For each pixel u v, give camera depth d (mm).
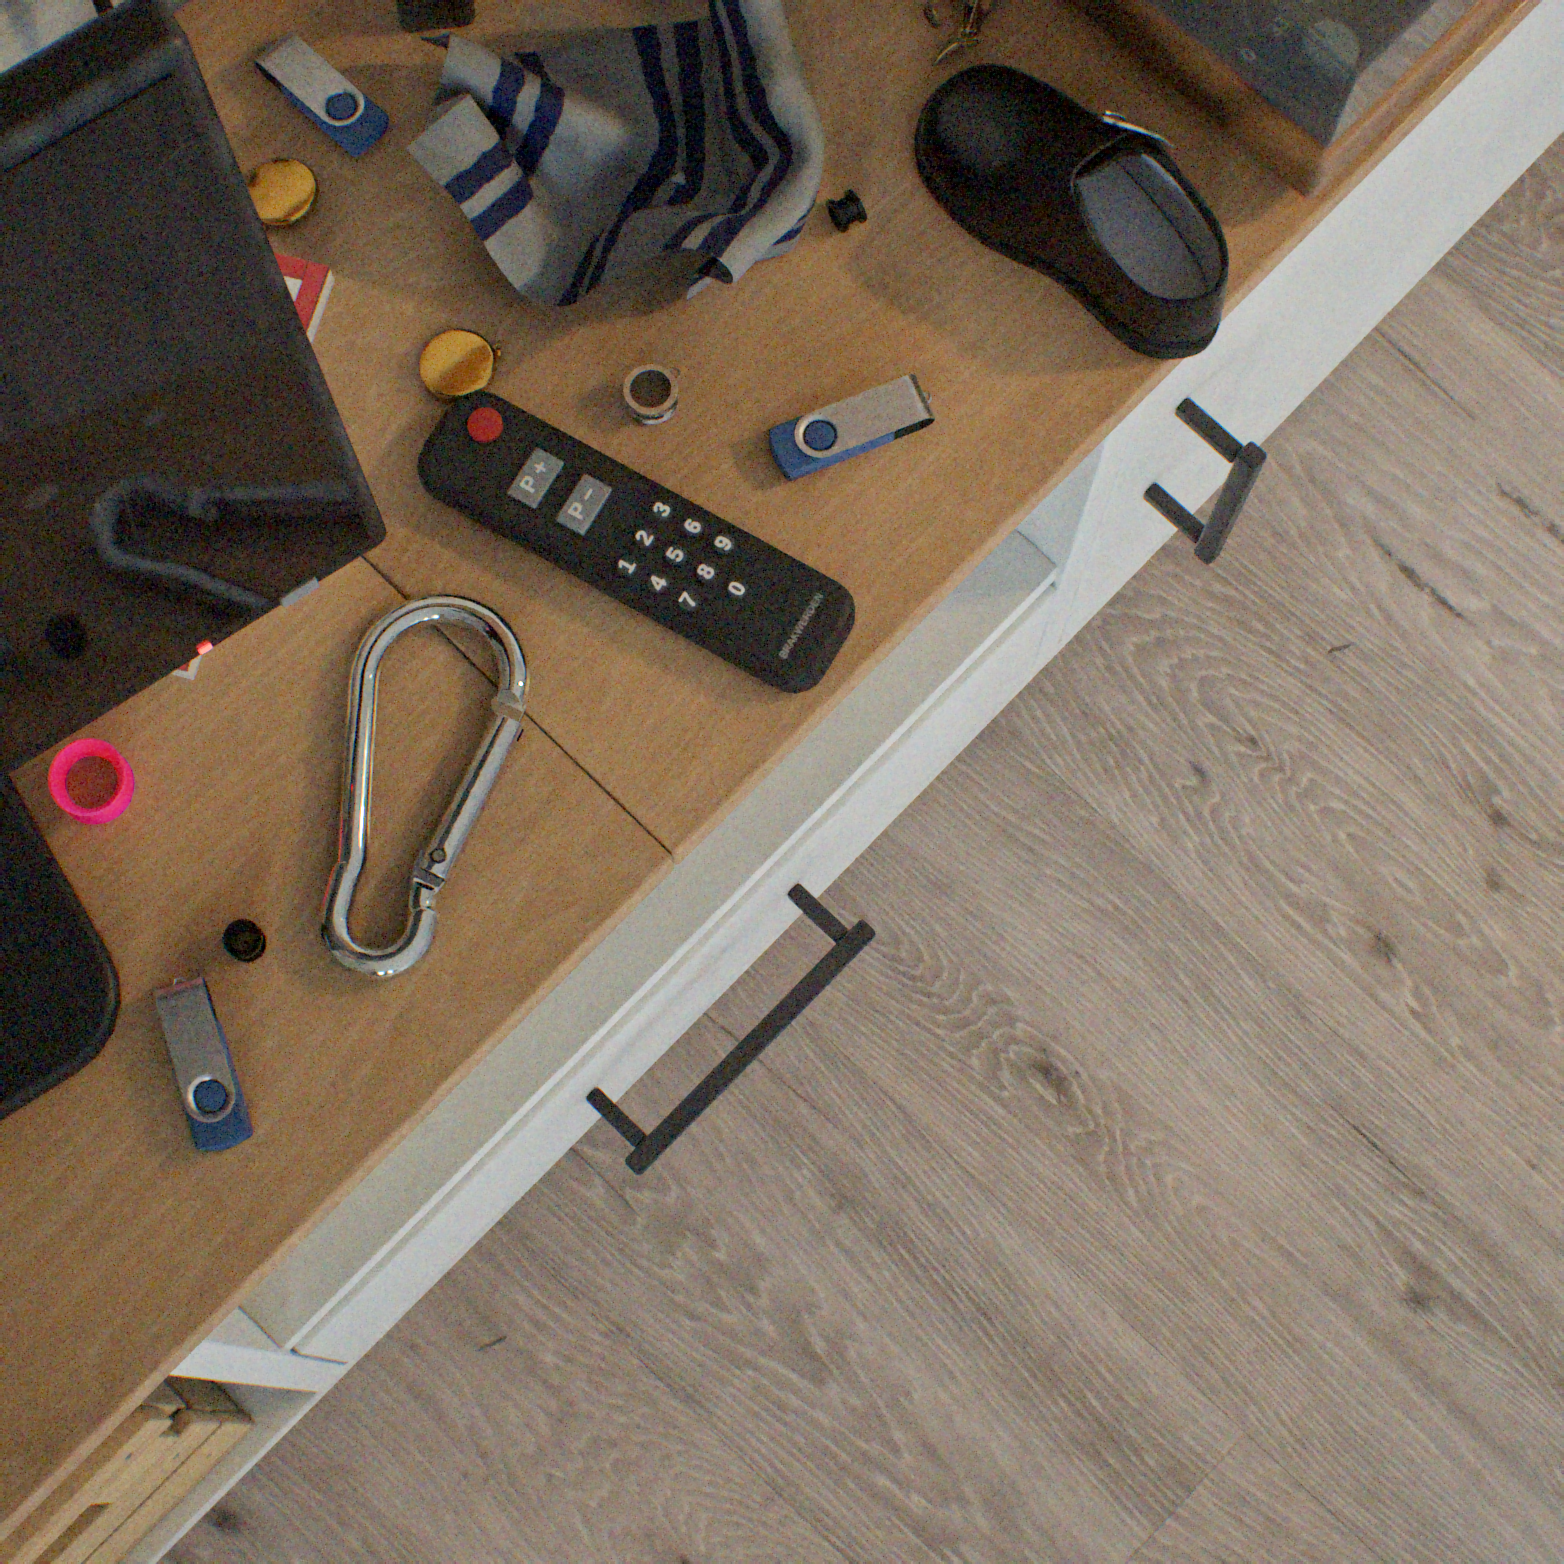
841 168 988
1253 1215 1405
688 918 1129
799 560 948
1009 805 1461
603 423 961
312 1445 1370
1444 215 1287
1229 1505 1366
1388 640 1487
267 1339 1071
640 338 970
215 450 722
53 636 763
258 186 978
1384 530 1504
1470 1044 1429
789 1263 1397
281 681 935
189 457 716
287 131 991
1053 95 969
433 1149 1103
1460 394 1526
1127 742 1471
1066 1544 1360
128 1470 1046
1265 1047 1428
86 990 893
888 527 952
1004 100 966
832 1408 1378
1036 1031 1430
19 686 779
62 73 543
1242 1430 1377
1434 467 1514
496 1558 1356
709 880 1133
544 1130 1170
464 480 939
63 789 915
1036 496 958
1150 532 1284
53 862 906
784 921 1275
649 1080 1421
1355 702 1478
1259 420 1298
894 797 1259
